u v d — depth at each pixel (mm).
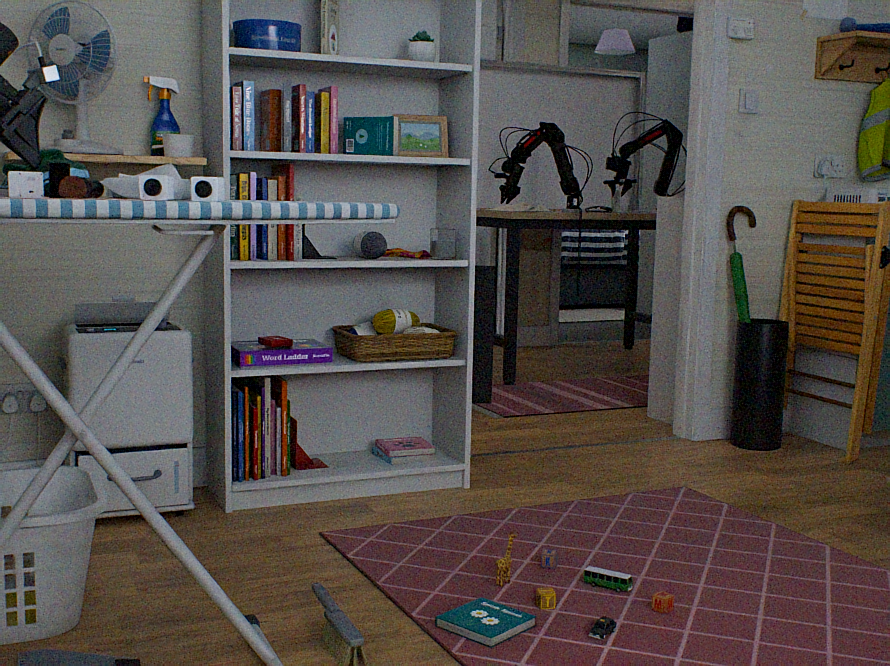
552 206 5967
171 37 3018
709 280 3871
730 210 3871
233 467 2985
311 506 3037
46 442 3027
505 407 4456
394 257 3229
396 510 3016
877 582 2515
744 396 3817
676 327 4163
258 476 3025
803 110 3957
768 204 3949
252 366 2971
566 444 3851
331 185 3227
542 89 5835
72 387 2742
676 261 4148
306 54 2891
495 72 5701
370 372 3359
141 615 2245
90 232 3000
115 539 2719
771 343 3761
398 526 2855
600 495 3210
